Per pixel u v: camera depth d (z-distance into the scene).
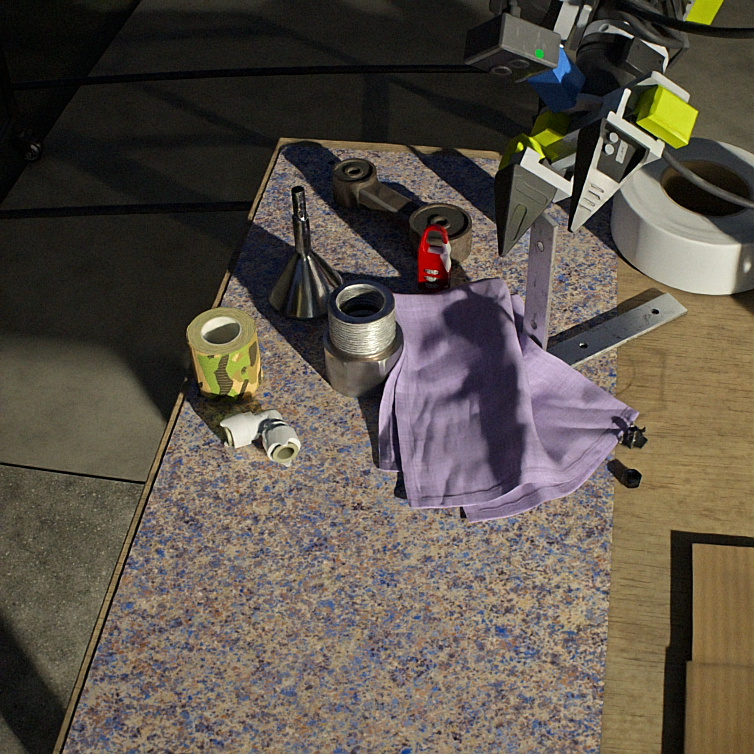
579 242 0.926
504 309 0.819
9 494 1.779
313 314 0.868
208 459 0.777
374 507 0.742
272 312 0.880
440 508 0.739
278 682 0.652
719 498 0.734
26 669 1.545
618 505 0.735
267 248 0.936
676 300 0.866
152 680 0.655
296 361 0.841
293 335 0.861
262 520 0.738
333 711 0.637
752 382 0.807
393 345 0.795
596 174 0.585
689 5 0.674
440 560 0.710
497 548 0.715
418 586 0.697
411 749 0.617
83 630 1.593
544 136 0.664
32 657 1.560
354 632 0.675
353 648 0.667
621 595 0.685
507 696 0.639
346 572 0.707
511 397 0.759
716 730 0.605
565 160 0.674
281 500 0.750
